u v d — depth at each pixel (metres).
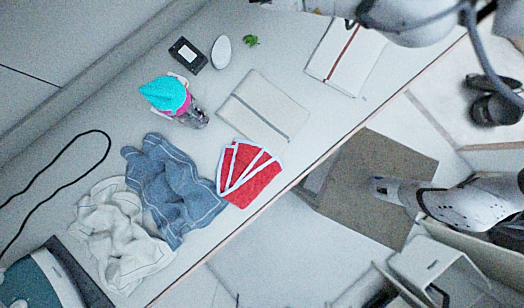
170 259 0.477
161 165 0.495
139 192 0.491
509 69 1.433
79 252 0.487
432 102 1.420
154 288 0.482
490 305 1.047
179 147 0.501
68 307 0.440
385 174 0.679
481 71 1.432
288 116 0.499
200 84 0.511
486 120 1.301
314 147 0.501
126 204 0.489
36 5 0.313
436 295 1.192
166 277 0.484
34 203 0.494
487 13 0.204
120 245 0.432
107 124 0.505
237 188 0.452
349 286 1.349
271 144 0.494
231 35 0.518
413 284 1.121
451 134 1.407
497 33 0.183
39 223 0.491
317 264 1.358
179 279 0.477
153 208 0.482
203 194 0.487
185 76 0.512
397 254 1.323
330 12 0.276
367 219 0.670
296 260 1.359
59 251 0.481
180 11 0.486
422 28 0.205
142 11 0.436
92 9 0.369
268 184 0.496
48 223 0.491
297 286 1.350
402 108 1.418
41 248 0.462
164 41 0.517
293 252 1.362
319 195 0.710
